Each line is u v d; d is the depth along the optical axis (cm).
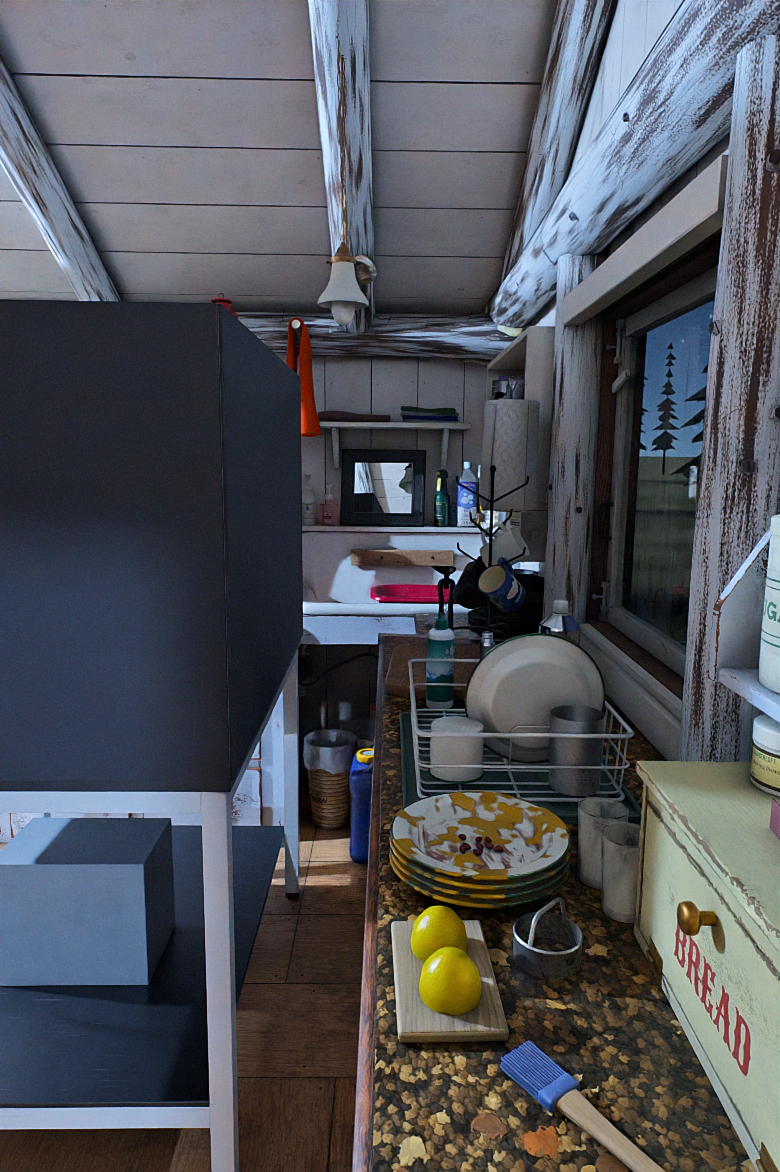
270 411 173.1
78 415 123.9
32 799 136.0
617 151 138.7
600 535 202.7
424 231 273.3
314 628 276.1
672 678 154.1
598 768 112.1
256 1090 177.6
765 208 96.2
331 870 271.3
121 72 217.5
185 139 238.0
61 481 125.6
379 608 275.1
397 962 78.8
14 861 173.5
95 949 175.8
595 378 197.1
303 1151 162.4
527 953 79.0
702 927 67.4
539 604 229.0
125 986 177.1
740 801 73.5
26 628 129.4
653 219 128.9
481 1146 59.4
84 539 127.1
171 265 290.7
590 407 197.5
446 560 319.7
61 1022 165.9
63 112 229.6
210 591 128.7
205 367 122.9
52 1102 145.7
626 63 178.7
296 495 223.7
